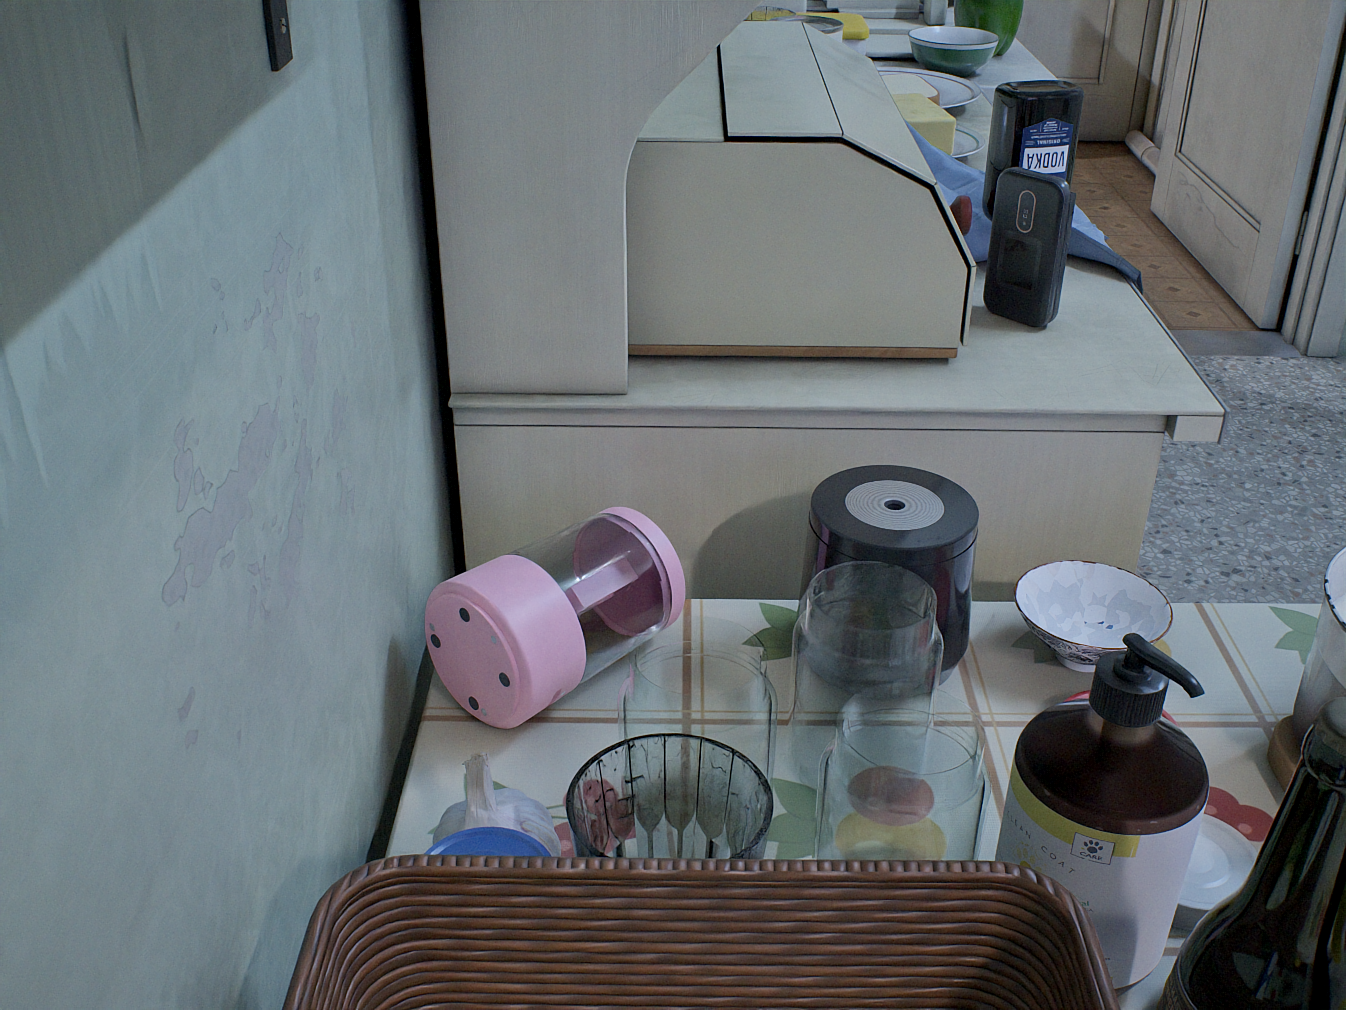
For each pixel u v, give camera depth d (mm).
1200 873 622
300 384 552
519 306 810
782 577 907
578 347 824
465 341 822
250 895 491
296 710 550
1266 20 3086
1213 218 3389
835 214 830
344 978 458
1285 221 2978
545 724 737
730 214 831
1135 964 555
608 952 481
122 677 376
